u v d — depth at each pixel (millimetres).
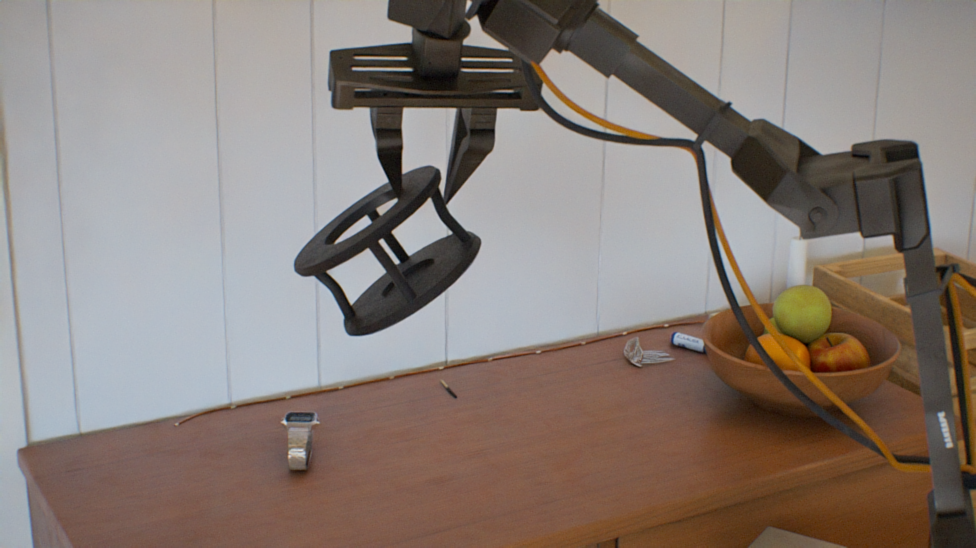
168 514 1329
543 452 1464
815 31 1823
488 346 1714
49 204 1416
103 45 1399
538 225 1702
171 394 1535
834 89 1865
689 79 1024
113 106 1421
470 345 1702
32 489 1401
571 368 1668
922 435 1517
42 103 1386
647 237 1784
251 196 1518
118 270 1470
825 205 965
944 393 1018
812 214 970
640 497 1377
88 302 1463
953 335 1058
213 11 1445
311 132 1531
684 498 1378
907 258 995
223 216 1509
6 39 1352
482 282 1686
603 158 1722
